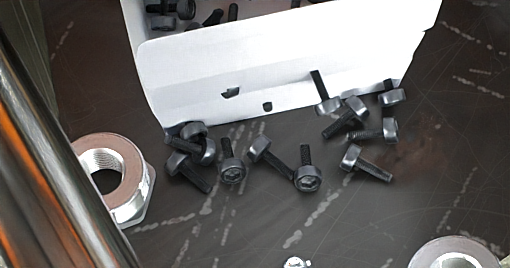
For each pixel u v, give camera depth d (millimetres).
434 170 878
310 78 856
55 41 935
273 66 788
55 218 227
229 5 938
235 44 728
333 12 713
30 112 240
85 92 916
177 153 873
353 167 882
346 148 888
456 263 833
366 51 806
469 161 879
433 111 895
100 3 945
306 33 736
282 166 877
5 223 228
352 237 862
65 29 938
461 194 870
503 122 889
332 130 887
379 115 896
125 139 871
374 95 903
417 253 826
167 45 707
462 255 825
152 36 931
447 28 921
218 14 915
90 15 942
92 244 227
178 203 878
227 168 867
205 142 877
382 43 791
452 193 870
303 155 878
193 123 875
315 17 714
